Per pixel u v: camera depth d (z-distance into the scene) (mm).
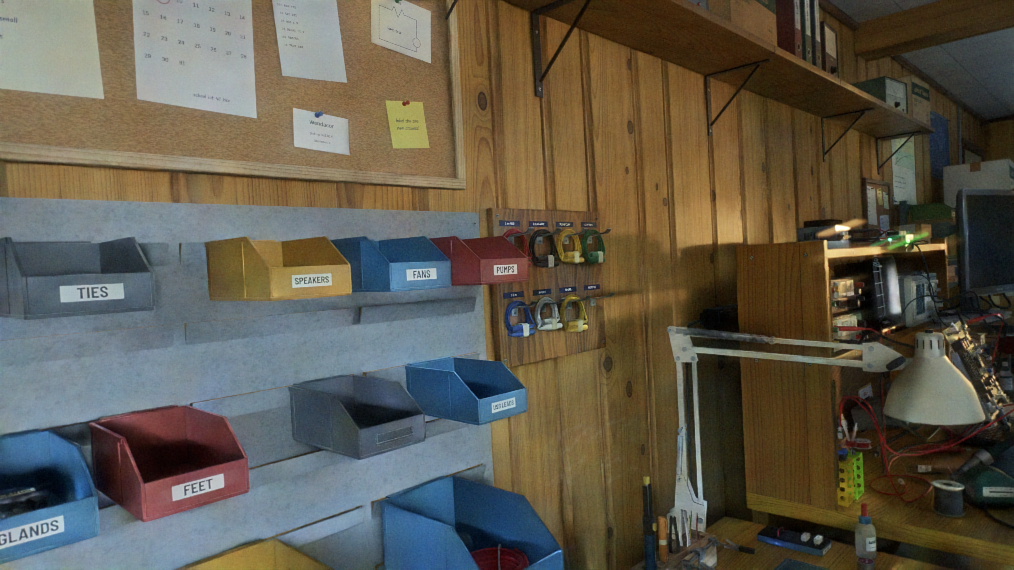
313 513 939
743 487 1971
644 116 1617
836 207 2632
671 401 1681
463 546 879
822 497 1448
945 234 3553
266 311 895
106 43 763
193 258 824
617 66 1537
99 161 750
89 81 748
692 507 1339
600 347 1438
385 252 1001
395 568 991
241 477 688
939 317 1868
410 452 1065
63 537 574
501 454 1233
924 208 3126
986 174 3593
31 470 691
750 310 1537
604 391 1476
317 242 832
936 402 1101
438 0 1130
